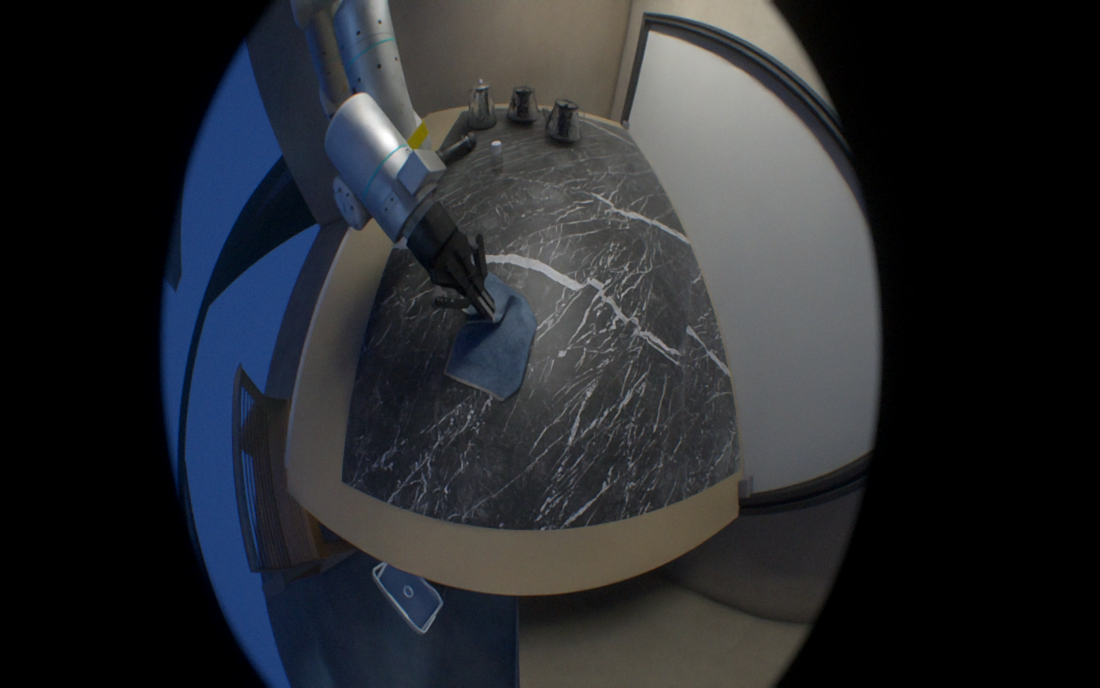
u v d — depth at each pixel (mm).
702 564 396
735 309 390
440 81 1019
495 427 358
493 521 304
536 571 277
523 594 261
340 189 216
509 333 385
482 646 675
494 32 779
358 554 782
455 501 312
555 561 283
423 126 299
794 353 178
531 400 376
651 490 318
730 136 277
